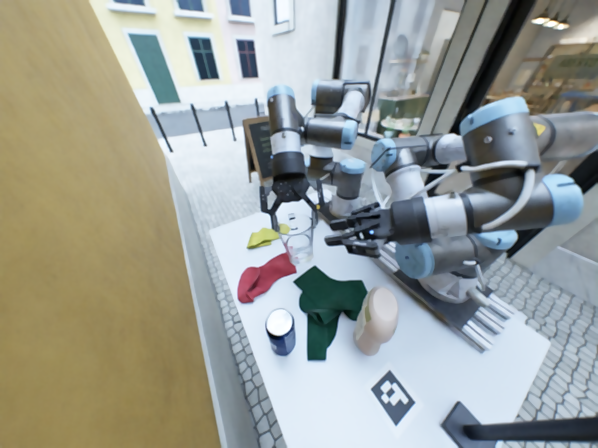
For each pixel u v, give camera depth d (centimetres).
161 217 93.3
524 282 153.8
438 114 177.2
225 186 282.6
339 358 41.0
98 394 24.8
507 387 37.0
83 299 28.6
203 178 303.7
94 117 62.3
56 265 26.6
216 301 142.8
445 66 160.3
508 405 35.1
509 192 22.1
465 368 39.4
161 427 33.6
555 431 20.3
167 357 45.2
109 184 52.9
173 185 177.4
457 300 45.4
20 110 31.9
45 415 18.7
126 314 37.0
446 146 39.3
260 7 351.5
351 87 51.9
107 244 40.4
